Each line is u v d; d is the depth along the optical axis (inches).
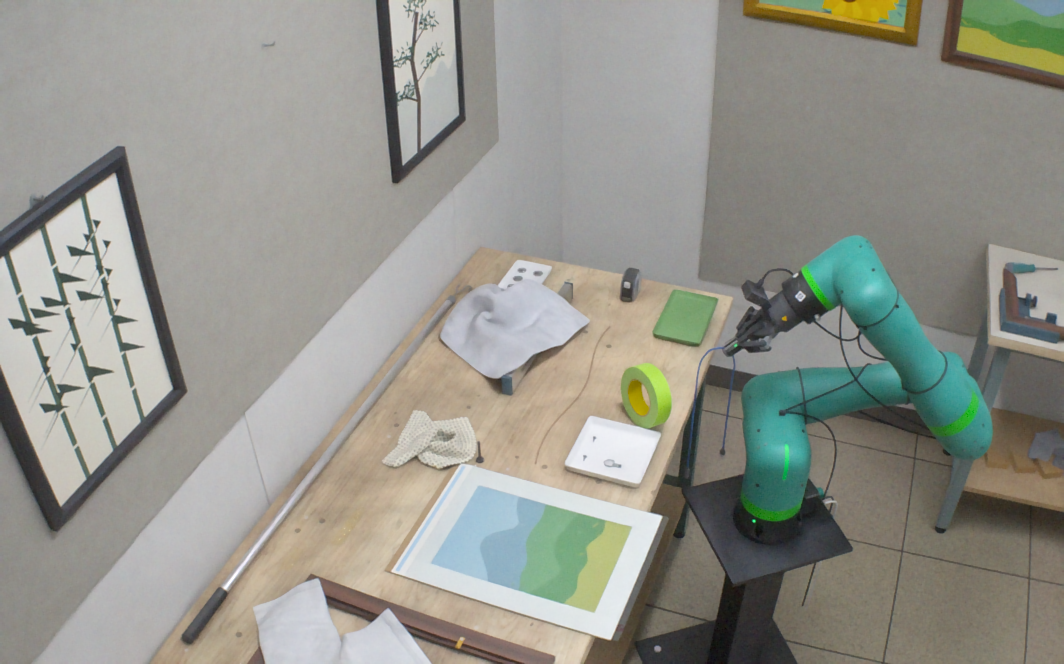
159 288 57.11
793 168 113.51
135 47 49.95
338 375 82.24
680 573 110.33
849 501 118.15
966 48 96.00
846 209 113.70
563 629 65.04
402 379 87.24
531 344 86.67
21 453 47.15
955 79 98.91
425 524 72.99
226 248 62.90
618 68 115.44
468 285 98.16
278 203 67.57
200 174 58.51
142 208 54.01
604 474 76.01
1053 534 110.68
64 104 45.90
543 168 119.93
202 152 58.17
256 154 63.70
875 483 120.41
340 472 77.84
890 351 68.70
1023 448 111.71
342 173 74.97
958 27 94.75
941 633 100.44
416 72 81.78
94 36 46.63
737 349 76.55
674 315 93.88
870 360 124.80
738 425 130.46
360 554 70.81
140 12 49.51
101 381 53.04
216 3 55.61
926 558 109.64
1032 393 117.14
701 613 105.48
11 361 45.70
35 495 49.32
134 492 58.26
